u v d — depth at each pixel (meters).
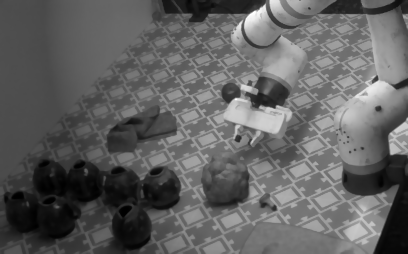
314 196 2.407
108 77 3.200
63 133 2.902
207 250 2.274
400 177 2.369
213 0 5.711
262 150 2.641
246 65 3.116
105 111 2.987
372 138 2.305
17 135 2.771
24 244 2.402
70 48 3.045
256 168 2.565
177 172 2.607
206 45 3.299
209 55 3.225
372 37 2.384
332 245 2.216
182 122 2.850
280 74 2.526
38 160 2.778
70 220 2.396
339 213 2.327
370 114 2.301
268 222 2.336
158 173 2.503
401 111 2.359
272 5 2.307
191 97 2.981
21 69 2.793
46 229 2.375
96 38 3.194
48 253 2.353
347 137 2.302
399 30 2.354
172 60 3.237
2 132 2.701
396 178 2.375
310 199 2.399
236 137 2.492
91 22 3.164
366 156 2.324
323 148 2.601
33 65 2.852
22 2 2.797
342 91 2.863
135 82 3.135
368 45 3.102
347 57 3.052
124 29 3.370
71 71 3.050
